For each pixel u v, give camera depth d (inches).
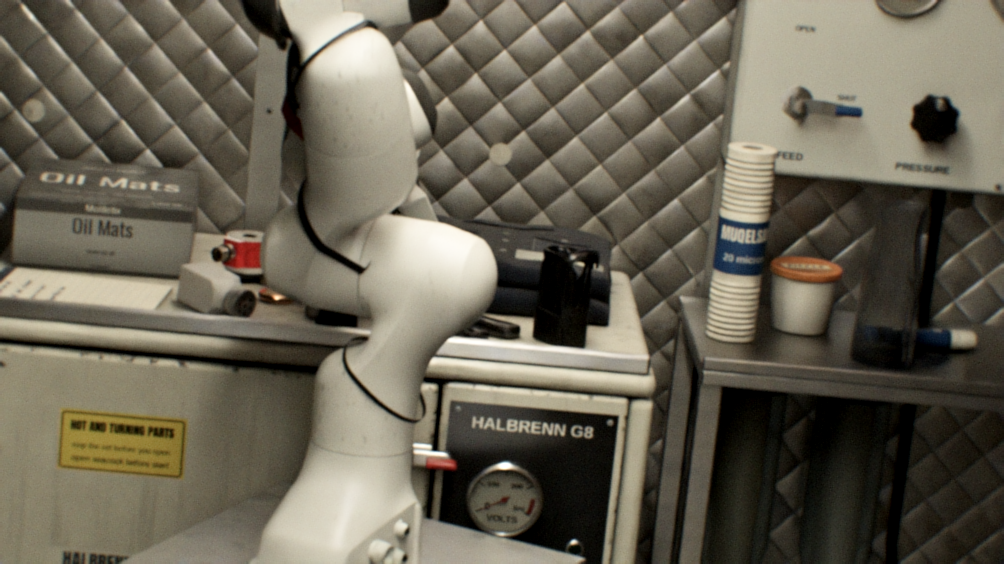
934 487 153.14
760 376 136.36
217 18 146.46
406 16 109.06
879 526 153.67
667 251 149.75
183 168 148.41
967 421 152.23
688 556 139.00
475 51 147.00
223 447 130.37
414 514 117.50
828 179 144.30
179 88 147.35
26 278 134.68
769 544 153.87
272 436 130.25
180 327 129.17
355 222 111.61
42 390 129.61
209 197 148.81
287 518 115.27
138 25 146.51
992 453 152.69
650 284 150.19
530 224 149.32
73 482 130.73
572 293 131.58
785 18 141.92
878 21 142.00
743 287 140.89
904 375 136.47
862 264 150.01
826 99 142.97
